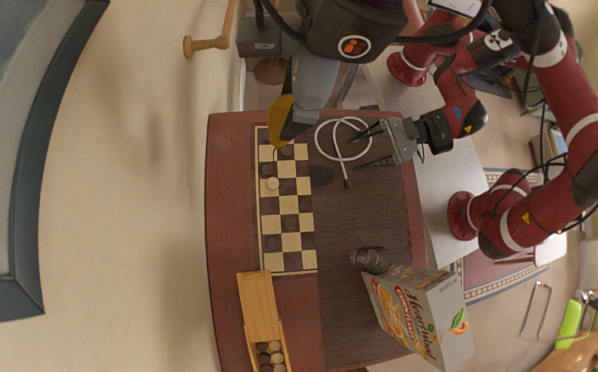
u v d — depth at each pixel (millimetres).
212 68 709
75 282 142
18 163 77
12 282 58
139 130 294
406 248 663
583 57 1117
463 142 941
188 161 517
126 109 253
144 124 308
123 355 180
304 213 652
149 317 268
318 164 686
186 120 499
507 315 1391
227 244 609
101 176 206
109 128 219
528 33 175
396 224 675
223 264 596
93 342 140
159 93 351
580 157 183
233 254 605
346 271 629
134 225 274
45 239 113
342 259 635
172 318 341
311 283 613
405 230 674
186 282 439
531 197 321
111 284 201
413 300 371
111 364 153
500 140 1747
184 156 491
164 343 288
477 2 525
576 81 176
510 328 1367
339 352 574
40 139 98
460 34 141
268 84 1541
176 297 377
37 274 85
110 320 181
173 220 415
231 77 1081
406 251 661
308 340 575
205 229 624
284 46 208
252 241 619
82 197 171
